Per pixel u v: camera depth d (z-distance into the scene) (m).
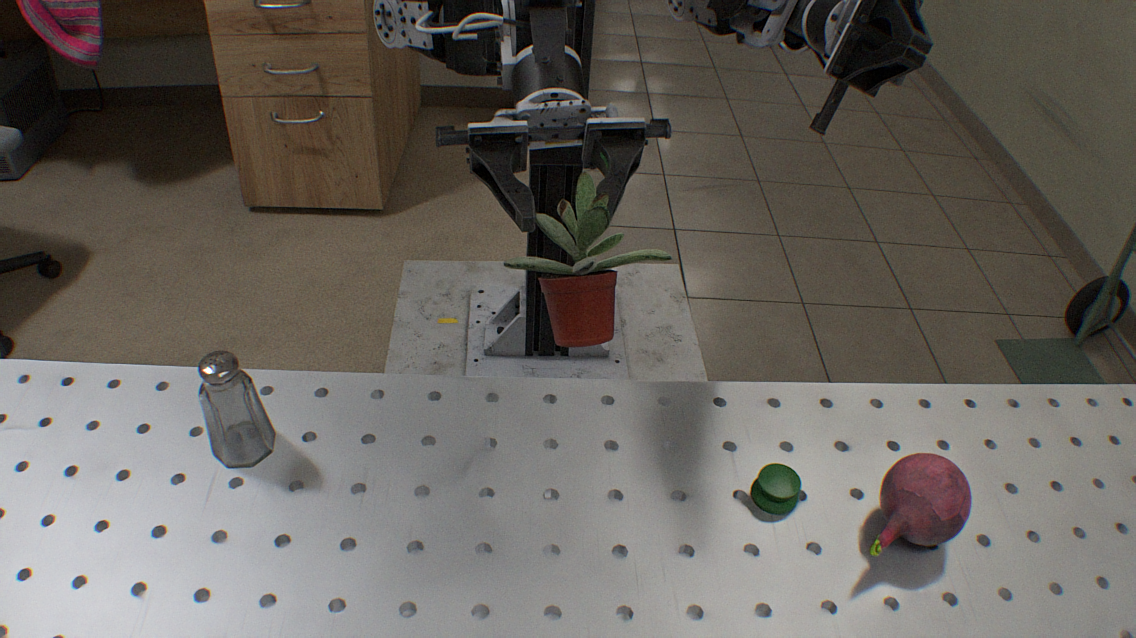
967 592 0.554
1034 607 0.542
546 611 0.546
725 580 0.563
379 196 2.127
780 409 0.697
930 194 2.453
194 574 0.540
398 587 0.547
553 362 1.077
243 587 0.536
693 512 0.609
